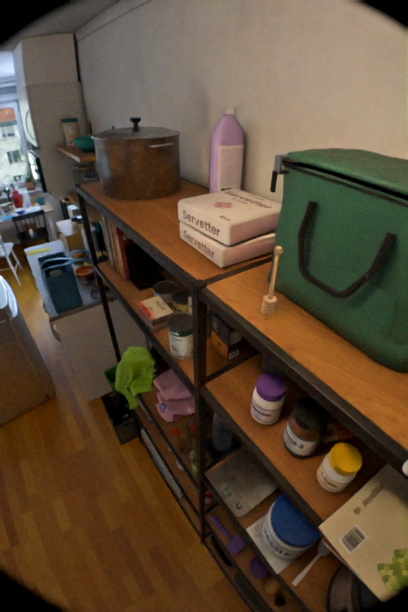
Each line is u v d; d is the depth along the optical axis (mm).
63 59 1566
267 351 396
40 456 1960
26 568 1383
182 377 749
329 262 392
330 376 354
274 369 691
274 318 441
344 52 501
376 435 292
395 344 347
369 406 320
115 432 2029
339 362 373
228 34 701
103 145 790
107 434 2134
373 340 366
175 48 888
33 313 3236
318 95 584
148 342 2428
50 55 1511
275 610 957
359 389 339
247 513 863
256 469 959
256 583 1042
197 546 1581
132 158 794
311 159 362
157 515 1711
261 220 546
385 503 459
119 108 1383
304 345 396
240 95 755
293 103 640
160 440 1625
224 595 1380
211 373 760
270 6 572
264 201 602
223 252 532
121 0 990
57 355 2744
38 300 3434
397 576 362
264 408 556
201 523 1301
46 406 2294
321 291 414
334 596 619
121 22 1088
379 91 485
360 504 460
